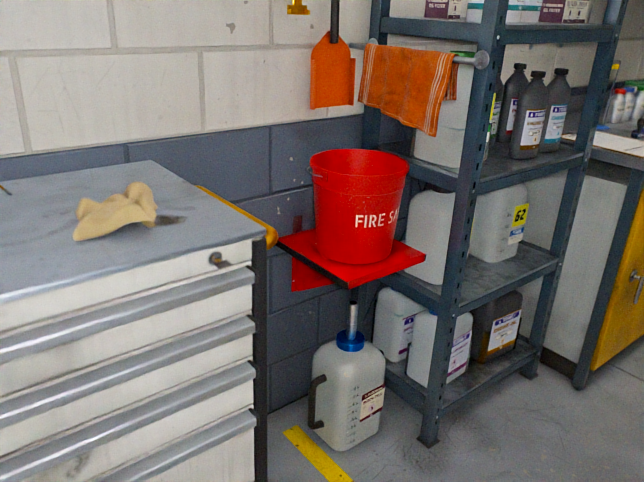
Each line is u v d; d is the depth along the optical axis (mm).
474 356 1962
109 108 1195
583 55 2353
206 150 1378
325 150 1625
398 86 1421
